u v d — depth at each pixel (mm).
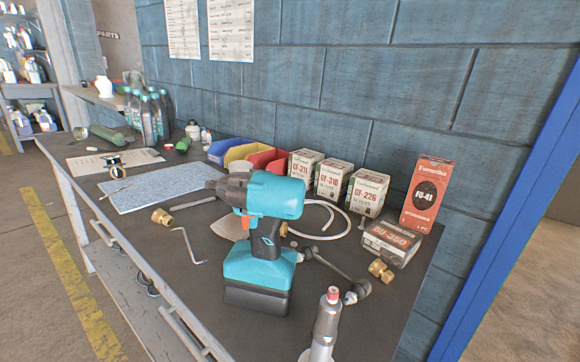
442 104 640
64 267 1577
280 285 382
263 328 389
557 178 533
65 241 1797
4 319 1246
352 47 749
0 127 4306
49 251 1695
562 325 1442
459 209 684
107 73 3574
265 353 355
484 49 561
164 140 1275
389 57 689
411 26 637
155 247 540
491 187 621
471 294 707
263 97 1030
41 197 2319
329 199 781
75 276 1519
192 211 683
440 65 621
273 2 877
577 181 2437
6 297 1358
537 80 522
